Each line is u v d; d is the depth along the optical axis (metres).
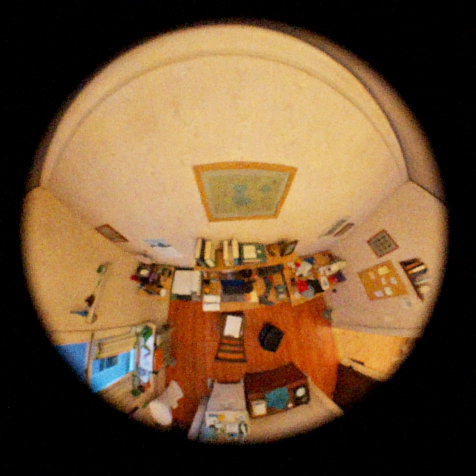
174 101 0.098
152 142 0.169
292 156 0.249
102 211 0.295
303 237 0.776
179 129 0.164
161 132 0.155
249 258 0.616
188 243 0.682
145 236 0.561
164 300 0.817
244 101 0.123
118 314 0.435
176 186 0.316
